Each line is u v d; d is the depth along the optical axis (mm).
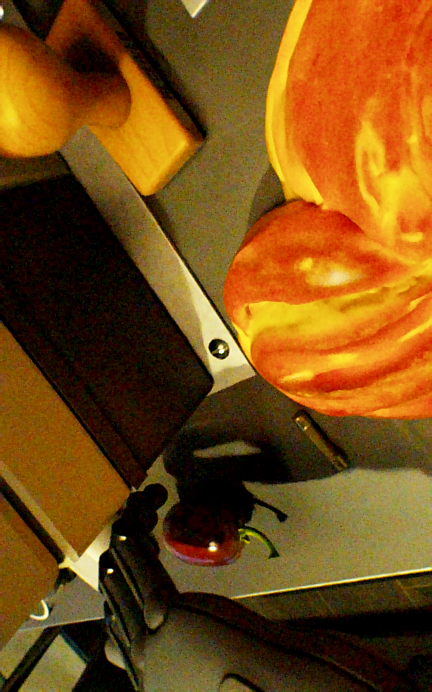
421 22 95
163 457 259
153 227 192
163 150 160
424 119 99
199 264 194
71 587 371
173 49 161
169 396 186
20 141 118
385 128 103
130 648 160
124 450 159
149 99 154
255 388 212
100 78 146
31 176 176
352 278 123
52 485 134
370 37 99
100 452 152
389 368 135
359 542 228
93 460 148
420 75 97
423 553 215
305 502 230
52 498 133
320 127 110
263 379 208
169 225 192
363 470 208
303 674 124
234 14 149
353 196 112
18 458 130
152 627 150
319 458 215
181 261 194
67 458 141
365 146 105
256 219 176
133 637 160
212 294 198
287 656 128
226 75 158
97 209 199
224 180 174
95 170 191
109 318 178
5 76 109
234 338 202
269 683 126
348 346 137
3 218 158
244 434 227
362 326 132
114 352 173
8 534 120
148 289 204
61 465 139
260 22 147
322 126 109
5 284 150
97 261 185
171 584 160
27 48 112
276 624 140
